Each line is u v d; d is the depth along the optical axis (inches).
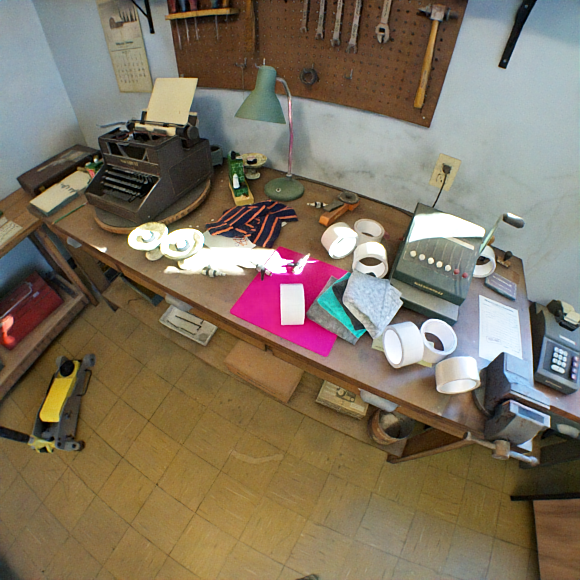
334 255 30.12
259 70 22.81
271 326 25.27
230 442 48.19
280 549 37.02
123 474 42.44
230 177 36.96
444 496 41.93
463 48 20.46
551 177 24.34
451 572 33.56
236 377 48.44
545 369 26.84
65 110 51.66
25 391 49.48
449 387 21.62
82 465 42.23
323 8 21.88
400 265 26.08
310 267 29.89
